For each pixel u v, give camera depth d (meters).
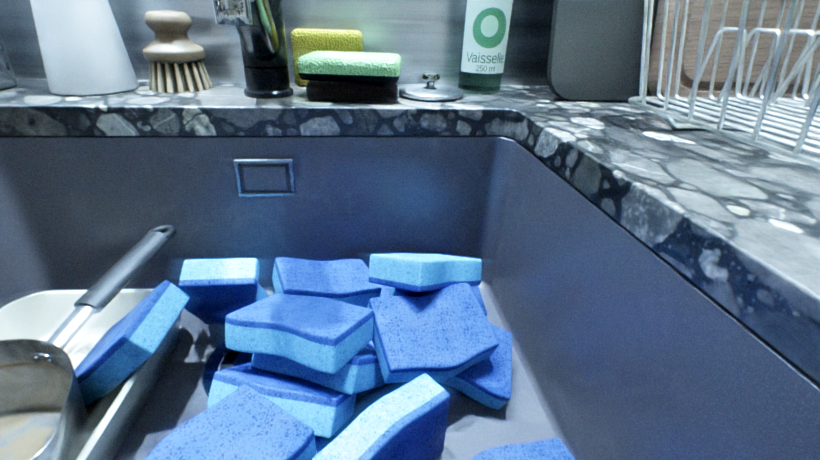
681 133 0.348
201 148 0.404
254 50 0.385
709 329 0.192
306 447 0.236
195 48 0.439
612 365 0.264
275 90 0.428
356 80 0.407
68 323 0.318
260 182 0.422
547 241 0.352
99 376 0.299
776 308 0.160
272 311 0.317
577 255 0.305
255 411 0.250
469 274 0.386
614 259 0.261
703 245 0.193
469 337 0.331
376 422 0.253
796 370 0.154
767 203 0.219
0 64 0.420
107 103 0.384
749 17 0.430
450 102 0.438
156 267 0.455
